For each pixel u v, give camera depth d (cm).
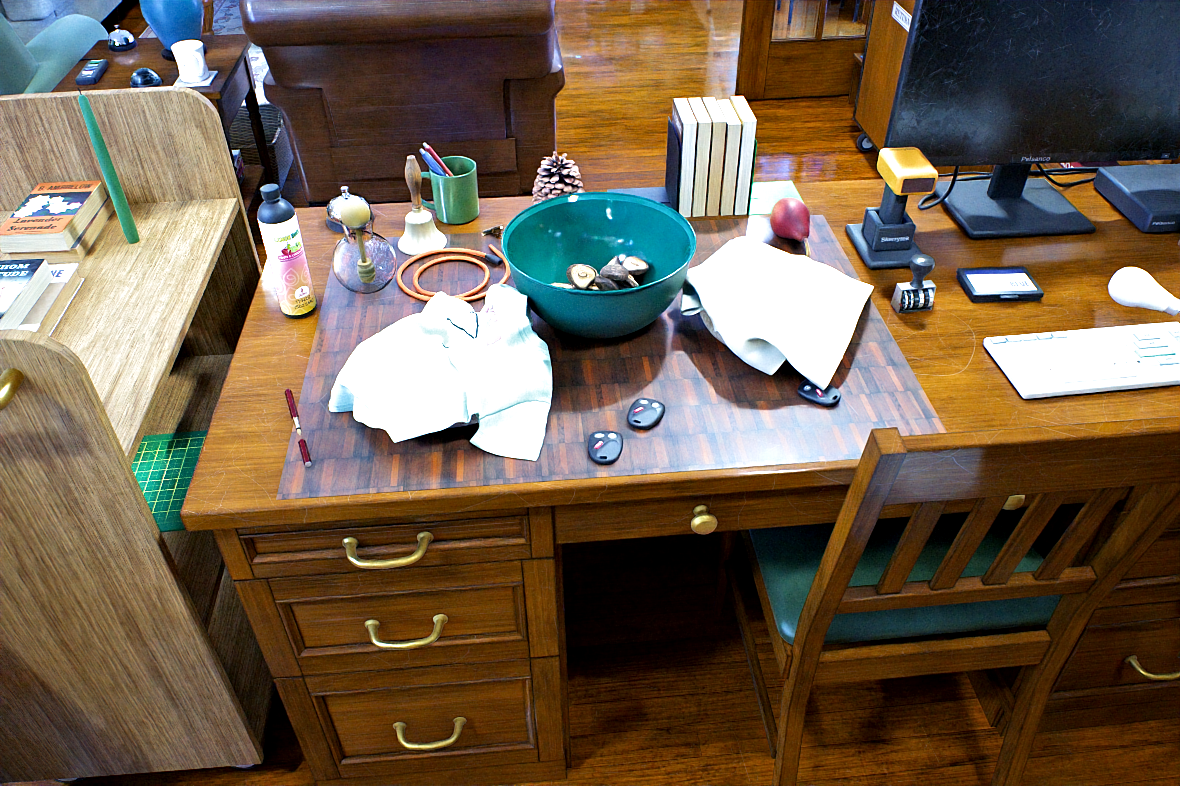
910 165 141.4
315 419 123.1
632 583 196.7
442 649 135.1
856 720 171.6
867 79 337.2
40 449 107.4
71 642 130.4
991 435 97.2
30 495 111.8
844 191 171.5
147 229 154.6
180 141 155.5
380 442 119.5
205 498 112.1
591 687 177.4
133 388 122.2
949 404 124.7
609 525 121.2
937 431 120.4
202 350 183.1
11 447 106.8
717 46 446.0
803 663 131.0
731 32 461.4
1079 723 168.4
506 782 162.1
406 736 150.6
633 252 145.5
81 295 139.4
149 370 125.1
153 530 118.1
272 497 112.2
